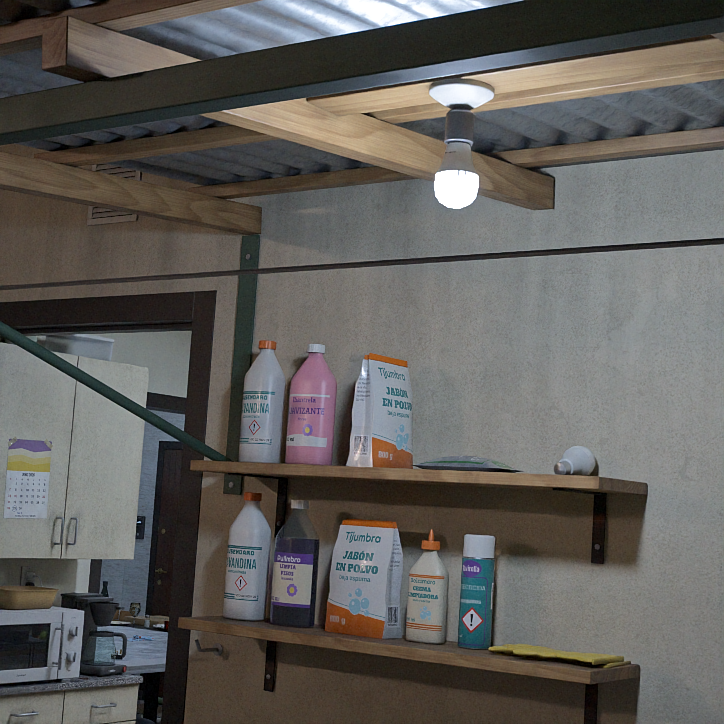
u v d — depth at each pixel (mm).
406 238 2807
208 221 2875
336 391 2768
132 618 9371
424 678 2648
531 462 2574
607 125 2277
